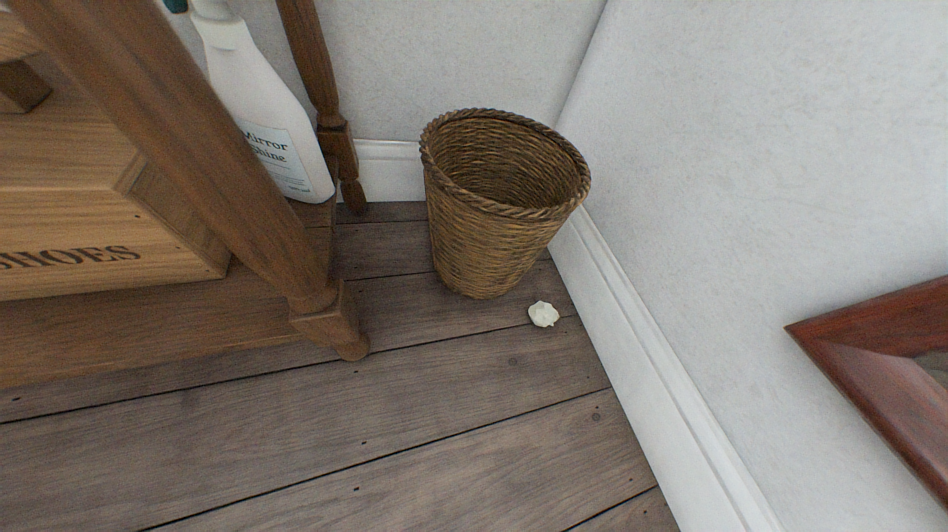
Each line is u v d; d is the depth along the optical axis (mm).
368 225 593
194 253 264
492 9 409
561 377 488
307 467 348
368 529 328
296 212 376
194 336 266
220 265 299
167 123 108
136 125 105
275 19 360
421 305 511
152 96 100
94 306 263
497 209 298
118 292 274
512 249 375
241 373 391
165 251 251
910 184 197
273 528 312
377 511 339
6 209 187
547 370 490
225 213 145
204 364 388
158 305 275
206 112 115
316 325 275
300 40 331
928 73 186
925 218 193
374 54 418
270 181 158
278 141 306
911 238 199
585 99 511
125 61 92
